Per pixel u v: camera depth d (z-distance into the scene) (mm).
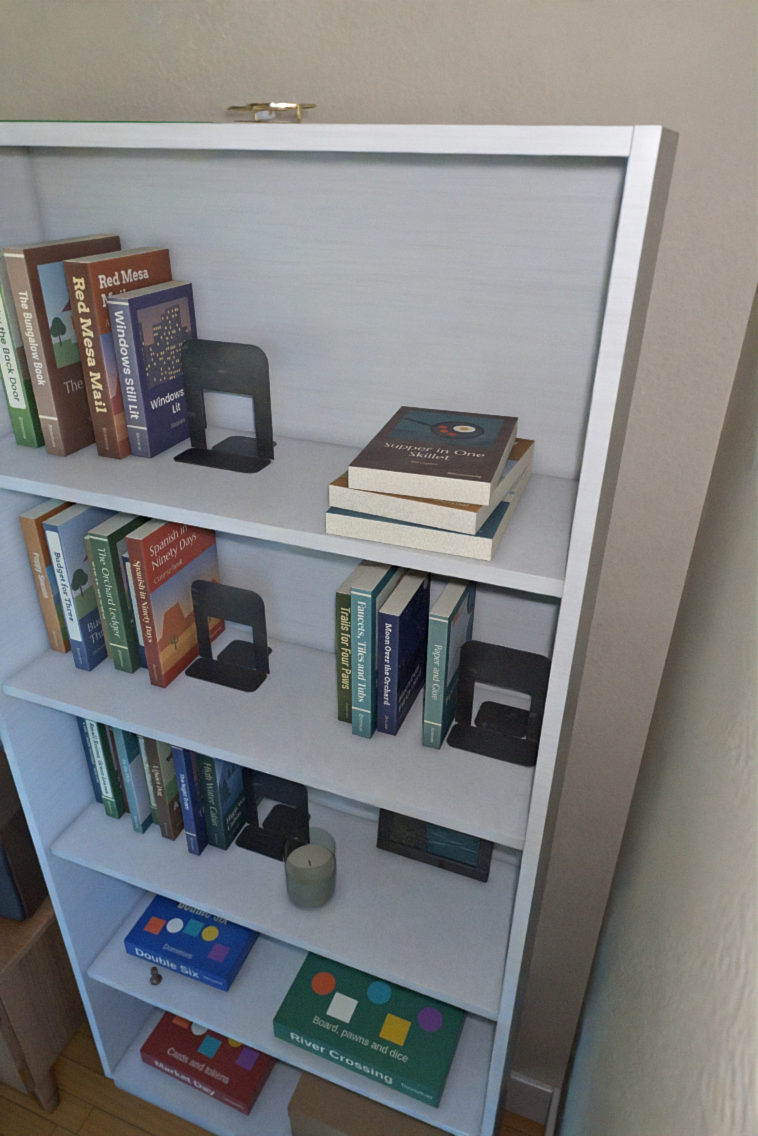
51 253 865
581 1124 843
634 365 756
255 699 1071
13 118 989
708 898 361
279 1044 1318
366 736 1001
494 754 978
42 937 1439
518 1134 1580
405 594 957
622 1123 505
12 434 1017
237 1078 1536
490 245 818
